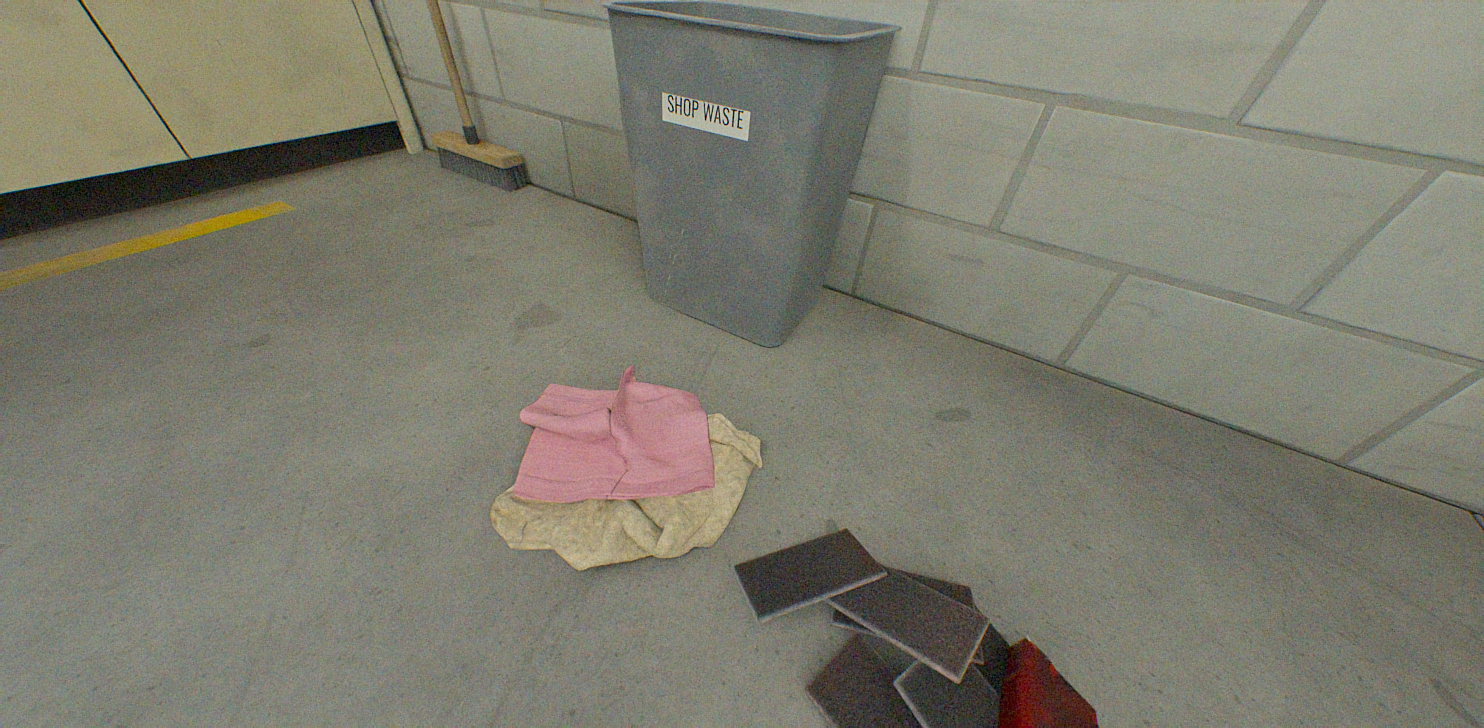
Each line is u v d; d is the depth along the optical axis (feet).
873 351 2.746
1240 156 1.906
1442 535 2.041
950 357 2.755
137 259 2.923
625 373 2.243
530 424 2.087
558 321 2.749
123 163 3.135
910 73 2.324
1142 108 1.975
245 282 2.820
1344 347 2.064
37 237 3.030
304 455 1.938
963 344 2.864
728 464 1.956
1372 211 1.809
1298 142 1.809
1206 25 1.763
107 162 3.077
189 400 2.112
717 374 2.497
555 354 2.526
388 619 1.500
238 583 1.549
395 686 1.369
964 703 1.284
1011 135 2.251
